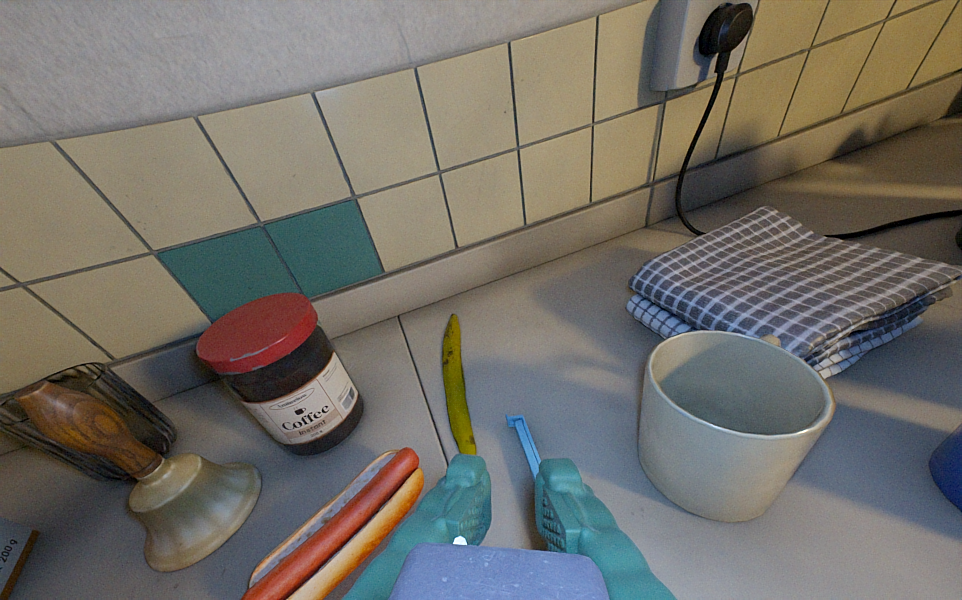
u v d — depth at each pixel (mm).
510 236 487
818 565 220
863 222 462
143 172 339
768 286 305
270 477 332
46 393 223
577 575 56
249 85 335
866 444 266
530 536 253
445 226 456
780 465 196
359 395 367
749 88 497
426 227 449
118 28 299
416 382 389
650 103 461
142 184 343
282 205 385
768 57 482
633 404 319
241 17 313
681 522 245
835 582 215
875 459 258
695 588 219
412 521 129
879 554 221
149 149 332
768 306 288
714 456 202
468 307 479
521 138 429
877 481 248
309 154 369
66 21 291
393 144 388
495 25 371
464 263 484
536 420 324
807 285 297
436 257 480
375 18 339
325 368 305
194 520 287
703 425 193
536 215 491
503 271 512
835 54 513
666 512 251
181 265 386
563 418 320
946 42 563
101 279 372
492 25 370
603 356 368
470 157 421
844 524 233
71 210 338
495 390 359
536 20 381
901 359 312
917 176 517
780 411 232
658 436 229
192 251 382
